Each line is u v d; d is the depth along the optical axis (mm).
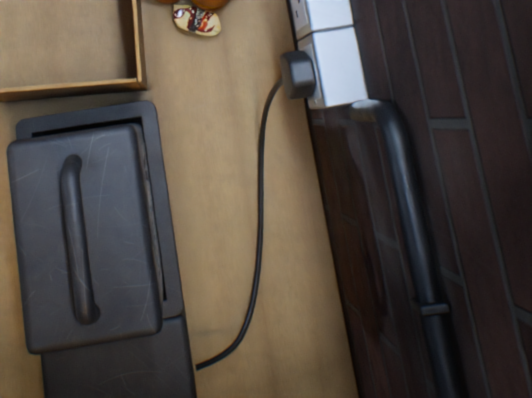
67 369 876
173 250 897
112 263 730
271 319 990
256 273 992
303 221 1009
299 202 1013
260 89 1037
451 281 574
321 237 1006
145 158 885
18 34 1047
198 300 993
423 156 591
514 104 427
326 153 951
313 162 1021
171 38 1047
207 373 980
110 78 1038
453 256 561
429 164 580
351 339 977
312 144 1034
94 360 878
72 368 877
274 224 1009
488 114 463
